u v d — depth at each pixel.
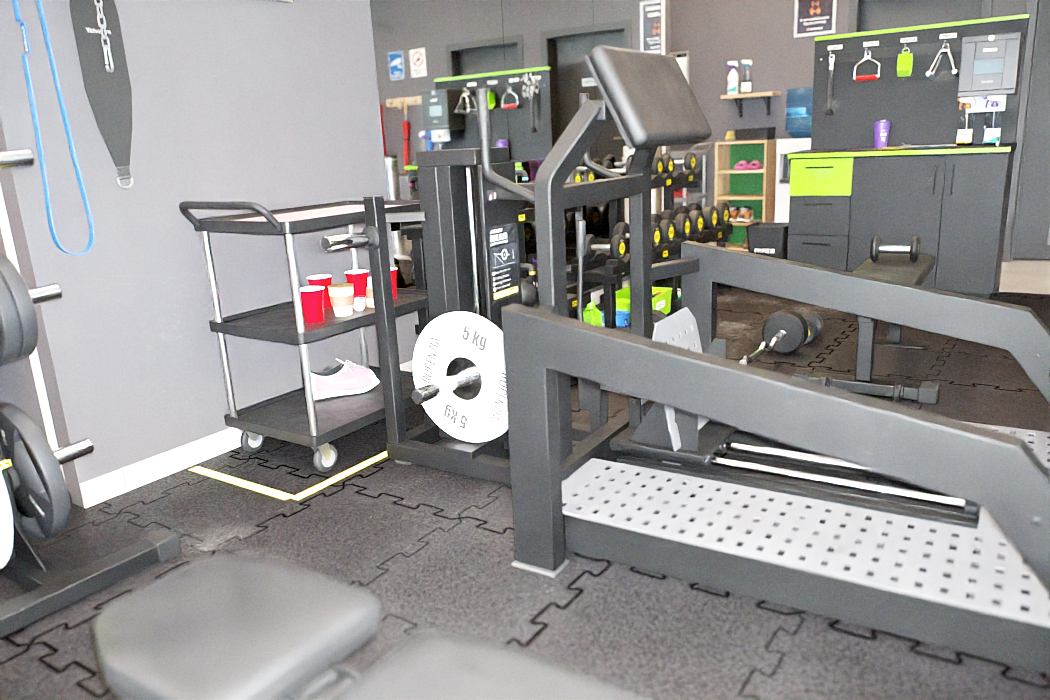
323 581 1.225
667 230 4.736
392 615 1.918
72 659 1.813
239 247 2.986
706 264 2.869
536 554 2.073
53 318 2.460
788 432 1.629
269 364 3.158
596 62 2.034
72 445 2.303
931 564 1.740
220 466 2.888
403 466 2.803
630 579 2.019
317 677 1.086
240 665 1.030
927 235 4.752
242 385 3.063
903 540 1.845
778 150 6.417
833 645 1.724
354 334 3.523
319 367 3.376
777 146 6.414
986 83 4.595
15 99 2.308
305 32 3.130
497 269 2.621
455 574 2.085
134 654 1.069
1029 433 2.428
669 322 2.355
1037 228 6.035
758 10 6.617
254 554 2.243
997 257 4.594
